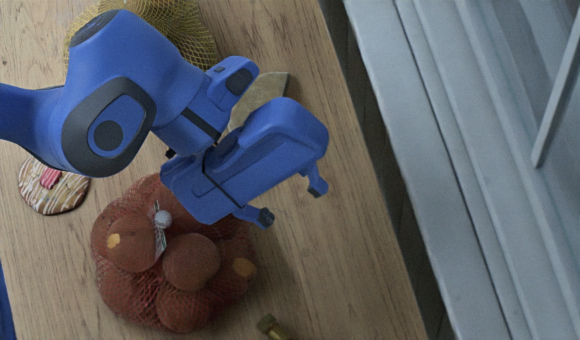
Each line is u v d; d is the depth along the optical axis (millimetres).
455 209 1705
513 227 1637
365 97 2259
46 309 1908
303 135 1546
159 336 1867
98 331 1883
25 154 2016
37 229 1962
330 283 1862
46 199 1966
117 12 1555
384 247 1872
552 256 1596
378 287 1849
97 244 1877
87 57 1540
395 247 1870
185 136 1567
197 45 1956
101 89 1529
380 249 1872
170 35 1959
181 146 1578
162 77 1547
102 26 1540
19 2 2128
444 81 1758
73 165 1531
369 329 1826
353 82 2341
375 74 1802
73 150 1522
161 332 1869
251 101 1966
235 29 2051
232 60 1612
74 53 1553
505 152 1680
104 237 1867
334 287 1859
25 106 1627
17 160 2013
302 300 1858
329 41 2020
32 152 1646
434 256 1684
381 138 2191
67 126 1523
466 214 1700
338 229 1894
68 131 1521
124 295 1829
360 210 1901
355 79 2309
